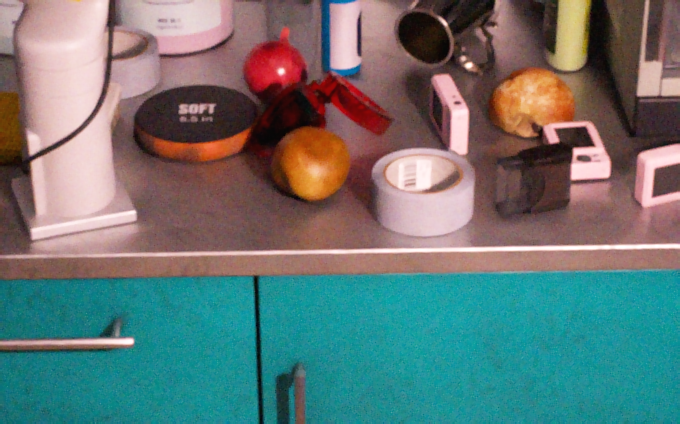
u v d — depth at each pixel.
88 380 1.930
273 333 1.902
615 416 1.971
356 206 1.911
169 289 1.870
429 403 1.956
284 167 1.887
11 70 2.194
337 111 2.097
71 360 1.916
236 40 2.262
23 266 1.838
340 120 2.078
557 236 1.857
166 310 1.884
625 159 1.995
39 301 1.875
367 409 1.959
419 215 1.844
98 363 1.919
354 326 1.900
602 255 1.845
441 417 1.967
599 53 2.224
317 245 1.845
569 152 1.874
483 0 2.207
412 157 1.915
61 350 1.909
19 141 1.972
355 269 1.848
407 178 1.926
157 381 1.933
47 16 1.795
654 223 1.878
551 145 1.886
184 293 1.873
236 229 1.873
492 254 1.842
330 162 1.881
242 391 1.942
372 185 1.880
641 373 1.940
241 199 1.926
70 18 1.789
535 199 1.887
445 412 1.963
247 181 1.958
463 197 1.854
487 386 1.946
